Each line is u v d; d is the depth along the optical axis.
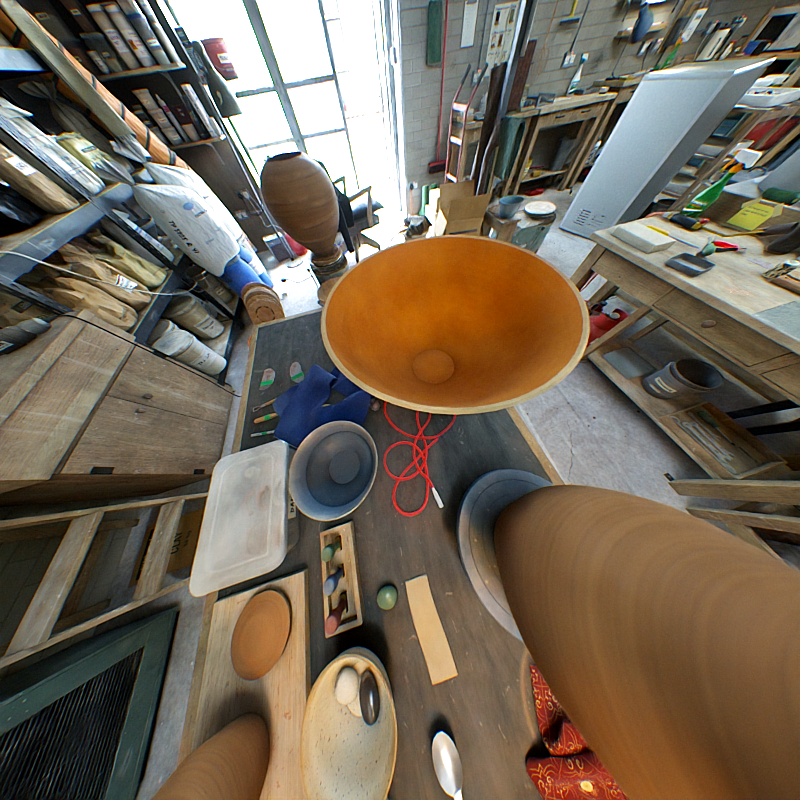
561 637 0.125
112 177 1.127
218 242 1.555
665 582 0.105
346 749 0.272
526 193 2.999
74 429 0.741
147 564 0.853
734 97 1.426
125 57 1.440
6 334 0.710
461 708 0.294
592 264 1.052
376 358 0.495
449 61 1.953
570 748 0.256
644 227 0.891
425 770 0.272
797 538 0.794
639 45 2.218
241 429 0.568
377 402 0.547
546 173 2.801
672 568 0.108
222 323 1.868
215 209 1.675
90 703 0.650
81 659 0.657
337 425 0.465
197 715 0.303
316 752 0.259
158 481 1.038
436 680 0.308
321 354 0.690
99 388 0.836
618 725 0.099
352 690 0.297
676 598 0.099
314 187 1.243
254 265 2.050
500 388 0.371
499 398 0.293
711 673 0.082
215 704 0.307
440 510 0.424
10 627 0.762
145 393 0.994
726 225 0.895
